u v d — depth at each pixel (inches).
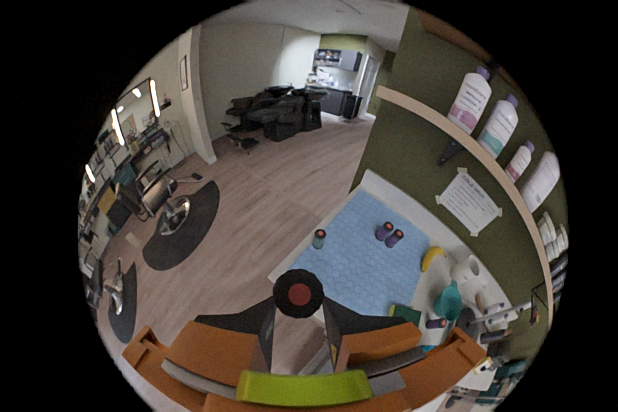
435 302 15.61
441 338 13.54
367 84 113.87
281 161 80.21
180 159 74.80
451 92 7.21
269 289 46.67
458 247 19.02
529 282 8.00
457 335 2.08
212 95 60.20
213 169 72.08
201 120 49.34
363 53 68.27
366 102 142.34
